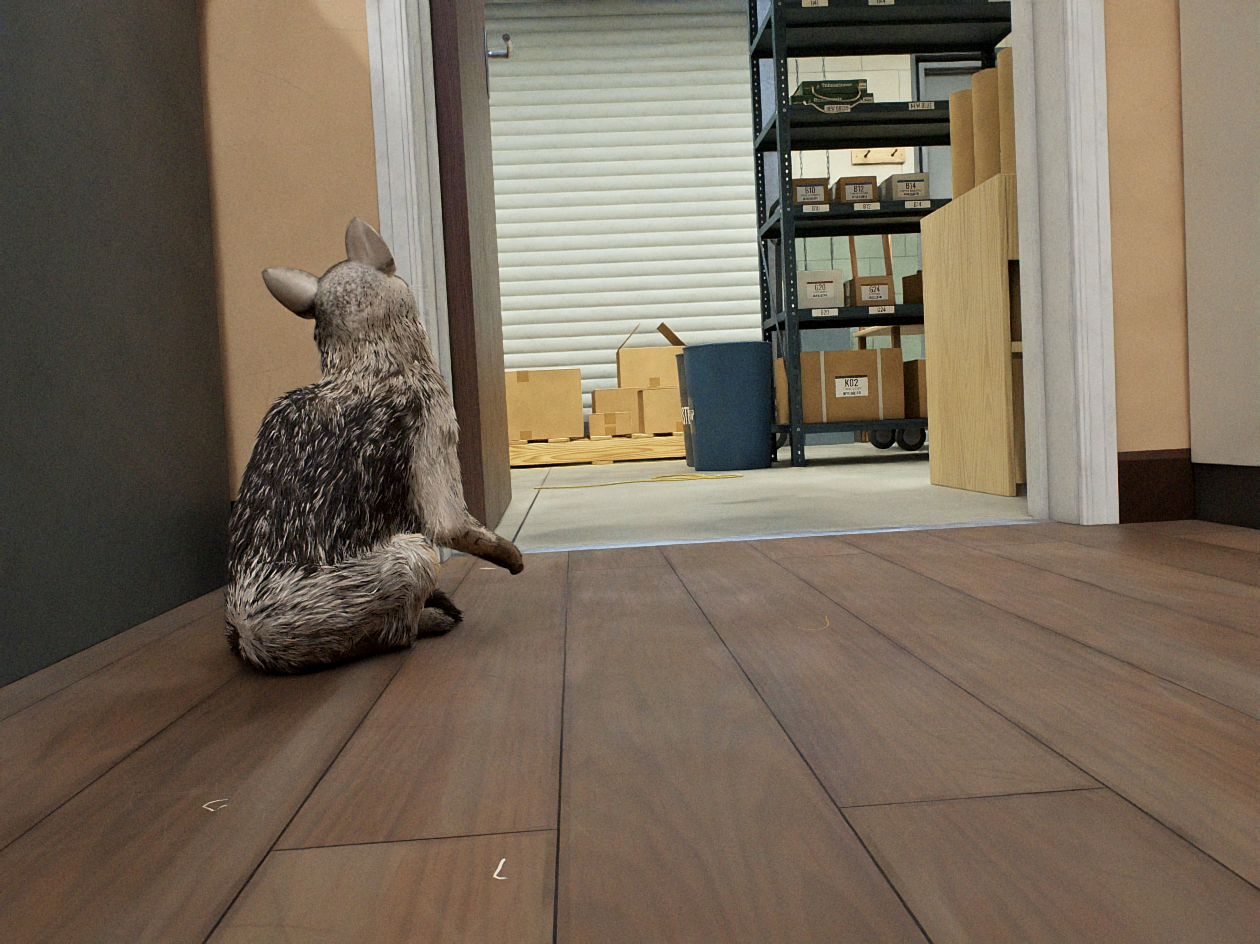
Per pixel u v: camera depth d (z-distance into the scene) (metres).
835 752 0.527
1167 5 1.400
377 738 0.593
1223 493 1.351
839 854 0.406
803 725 0.576
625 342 5.199
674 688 0.669
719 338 5.482
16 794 0.528
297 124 1.334
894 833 0.423
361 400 0.801
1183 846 0.397
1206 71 1.333
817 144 3.760
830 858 0.403
